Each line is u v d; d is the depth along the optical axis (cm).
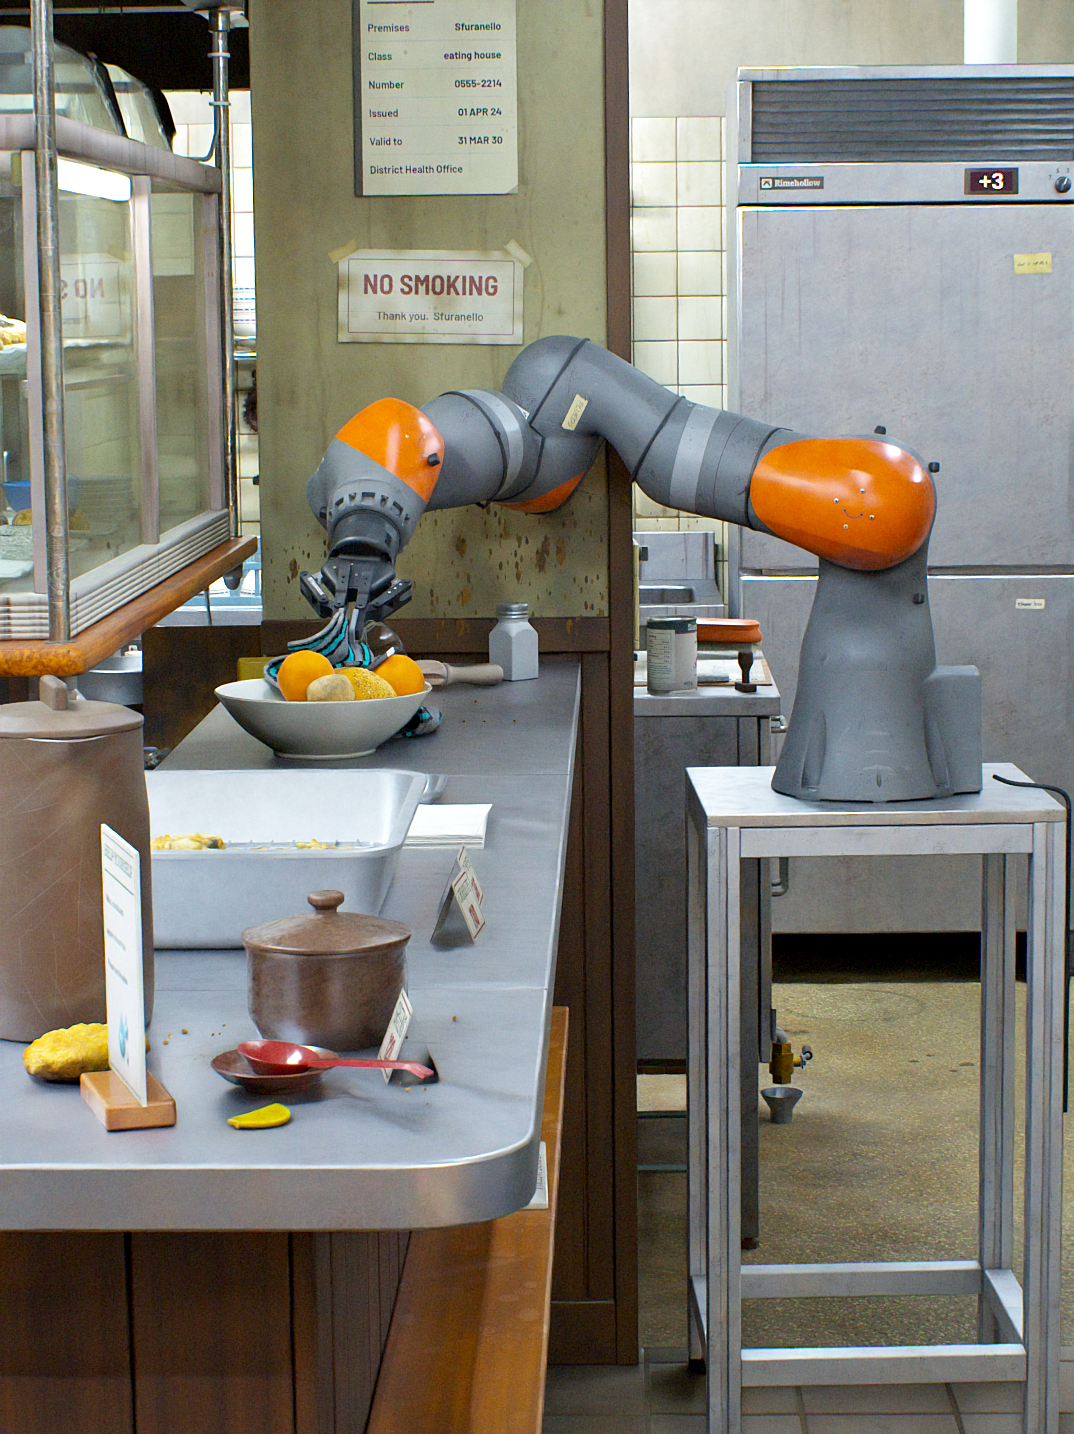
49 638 272.2
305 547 408.6
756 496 381.4
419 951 228.0
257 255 403.6
